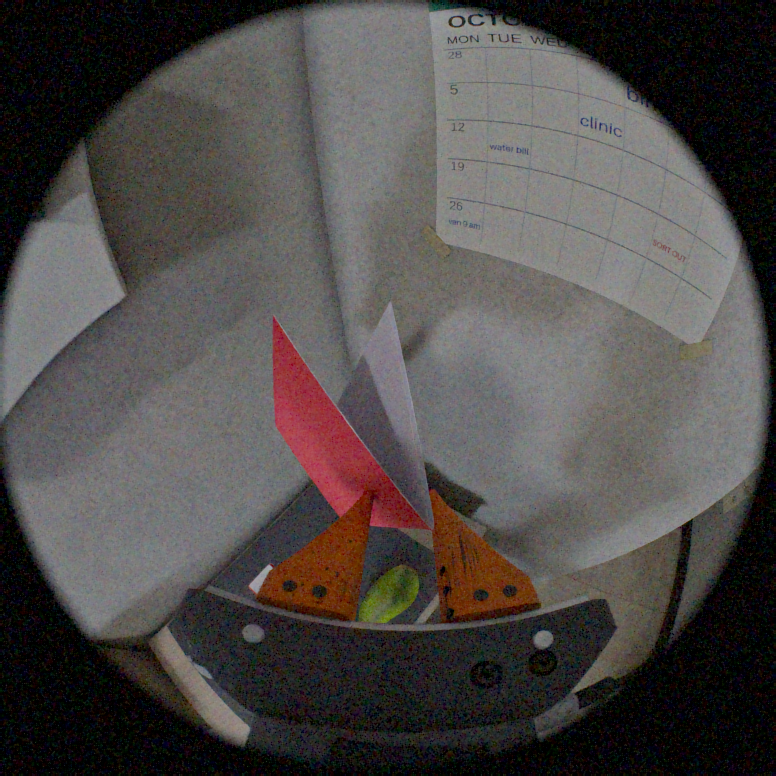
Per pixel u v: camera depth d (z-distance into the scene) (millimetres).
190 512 330
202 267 233
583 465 303
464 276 271
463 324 313
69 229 64
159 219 167
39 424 111
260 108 171
